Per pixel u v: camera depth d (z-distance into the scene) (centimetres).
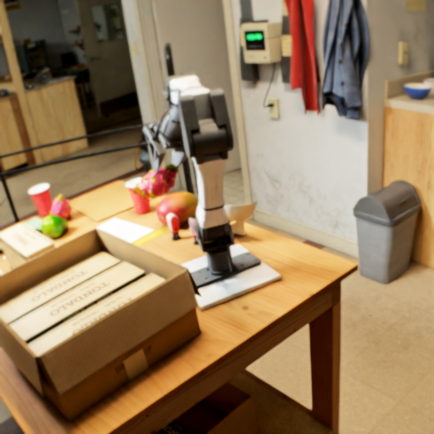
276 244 132.1
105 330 82.6
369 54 209.7
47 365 75.9
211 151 91.1
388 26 210.8
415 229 261.8
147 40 316.5
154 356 94.9
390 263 248.7
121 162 483.8
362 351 216.1
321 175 270.7
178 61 337.4
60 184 450.1
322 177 270.9
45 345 84.4
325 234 292.2
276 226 319.7
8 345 85.2
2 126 469.1
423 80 248.4
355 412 187.8
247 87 273.5
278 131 275.7
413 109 223.6
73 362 79.4
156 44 323.1
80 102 885.5
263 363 214.8
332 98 222.2
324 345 136.5
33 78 534.7
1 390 92.7
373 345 218.7
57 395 80.3
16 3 739.3
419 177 242.6
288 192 297.0
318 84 237.7
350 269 119.1
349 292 254.0
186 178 251.3
